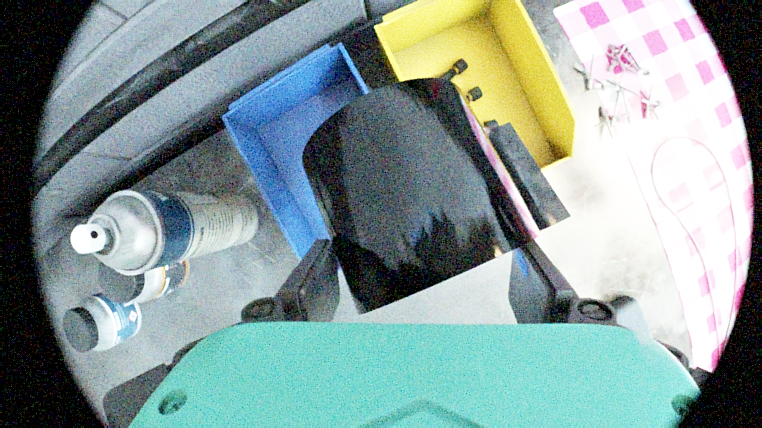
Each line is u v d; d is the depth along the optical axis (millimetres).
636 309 337
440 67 366
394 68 298
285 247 386
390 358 54
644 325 337
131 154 416
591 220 365
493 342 56
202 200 290
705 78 348
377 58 373
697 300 358
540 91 326
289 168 380
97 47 226
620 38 354
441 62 366
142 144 409
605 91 358
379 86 374
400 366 52
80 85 247
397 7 401
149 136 401
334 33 394
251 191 386
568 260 368
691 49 347
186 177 391
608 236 364
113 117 224
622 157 360
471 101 365
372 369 51
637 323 338
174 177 392
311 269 110
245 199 372
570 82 361
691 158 353
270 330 62
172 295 398
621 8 352
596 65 357
